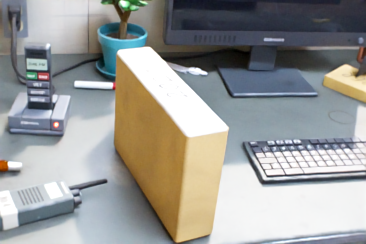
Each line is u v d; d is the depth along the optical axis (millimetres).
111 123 1172
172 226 866
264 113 1269
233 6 1281
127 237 876
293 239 916
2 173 990
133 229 894
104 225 896
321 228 937
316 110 1304
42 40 1432
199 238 889
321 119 1268
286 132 1203
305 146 1129
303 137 1191
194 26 1289
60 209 897
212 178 827
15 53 1281
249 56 1422
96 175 1010
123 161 1055
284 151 1107
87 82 1290
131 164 1005
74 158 1050
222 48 1568
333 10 1334
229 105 1288
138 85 909
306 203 993
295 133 1203
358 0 1332
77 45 1461
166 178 858
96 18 1435
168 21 1272
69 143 1092
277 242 909
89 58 1444
